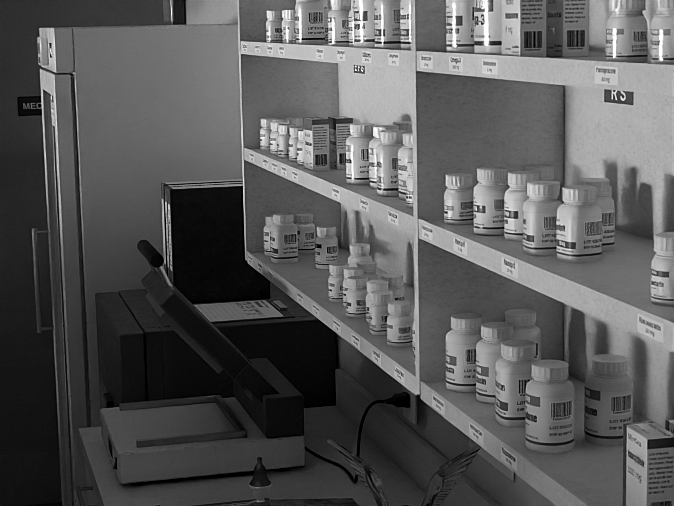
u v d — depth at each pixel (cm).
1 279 544.2
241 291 377.0
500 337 202.7
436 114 210.6
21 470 556.3
